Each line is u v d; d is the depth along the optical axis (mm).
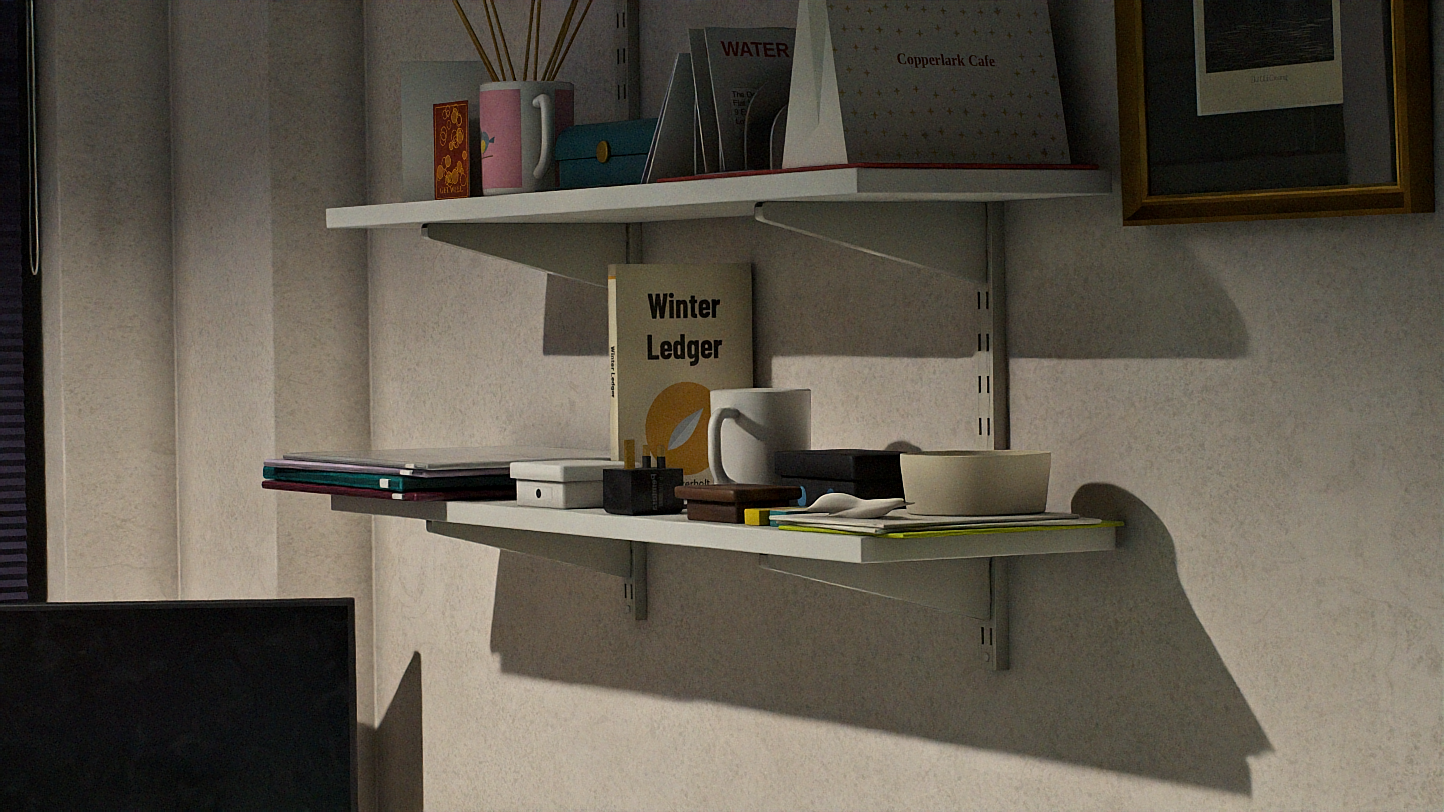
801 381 3084
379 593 3842
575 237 3296
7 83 3967
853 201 2752
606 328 3386
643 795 3346
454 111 3184
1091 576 2727
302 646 3689
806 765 3093
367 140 3837
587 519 2928
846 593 3030
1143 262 2661
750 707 3173
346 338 3831
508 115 3095
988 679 2850
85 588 3981
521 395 3541
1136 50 2629
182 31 3986
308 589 3816
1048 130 2694
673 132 2879
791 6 3083
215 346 3926
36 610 3677
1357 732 2465
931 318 2908
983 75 2677
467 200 3104
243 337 3857
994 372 2813
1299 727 2518
